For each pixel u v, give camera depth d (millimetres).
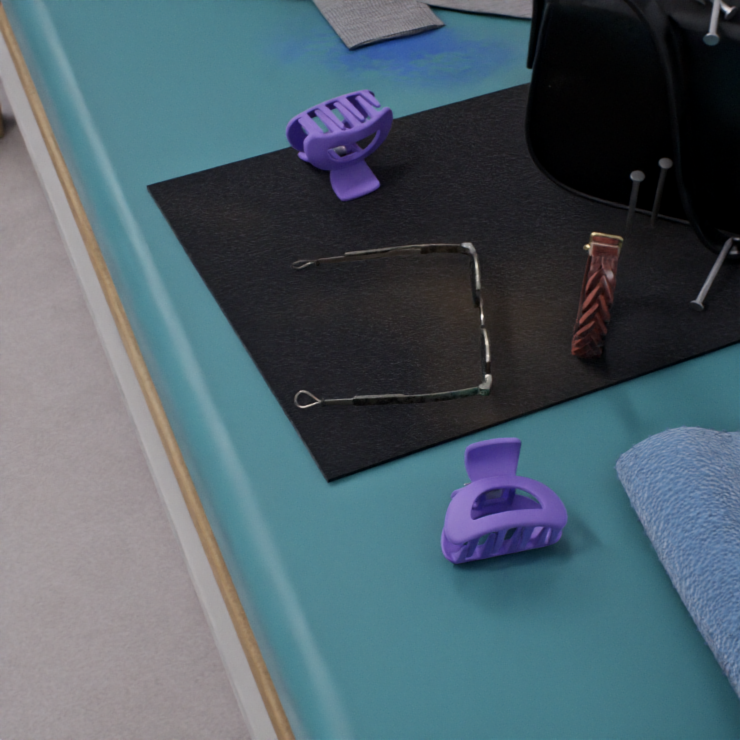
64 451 1834
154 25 1181
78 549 1746
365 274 1015
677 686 830
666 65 960
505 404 948
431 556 878
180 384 962
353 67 1157
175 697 1631
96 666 1651
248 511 896
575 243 1040
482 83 1151
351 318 989
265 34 1179
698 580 844
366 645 840
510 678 830
